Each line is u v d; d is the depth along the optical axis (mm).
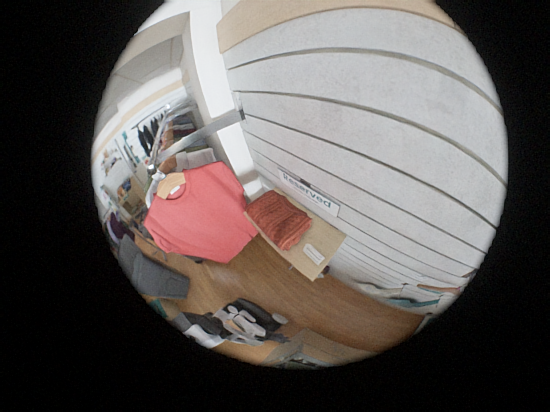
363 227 403
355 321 807
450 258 174
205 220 501
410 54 114
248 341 383
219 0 229
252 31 248
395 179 243
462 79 74
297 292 1247
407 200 241
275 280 1381
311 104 293
